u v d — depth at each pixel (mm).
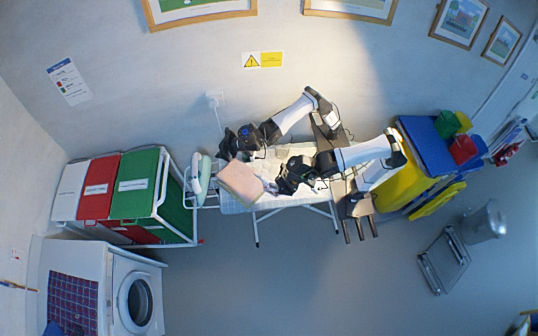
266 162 1097
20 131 708
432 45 830
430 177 1006
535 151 2408
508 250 1459
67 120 941
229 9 677
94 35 607
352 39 844
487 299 1226
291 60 939
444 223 1766
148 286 1252
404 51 889
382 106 1272
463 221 1708
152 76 884
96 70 756
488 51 764
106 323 672
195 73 927
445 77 1030
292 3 686
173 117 1146
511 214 1709
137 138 1231
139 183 1040
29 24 392
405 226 1785
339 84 1093
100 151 1254
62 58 623
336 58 942
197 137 1330
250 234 1795
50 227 923
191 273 1609
